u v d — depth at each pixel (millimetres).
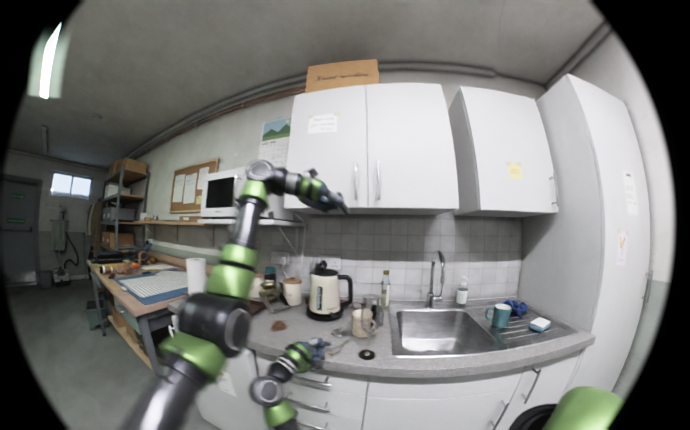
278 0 575
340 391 516
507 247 873
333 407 518
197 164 1469
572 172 449
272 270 1106
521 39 520
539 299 640
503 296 860
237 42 822
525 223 828
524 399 335
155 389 104
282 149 1255
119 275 875
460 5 490
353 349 557
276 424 247
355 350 551
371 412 484
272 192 459
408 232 1031
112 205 1915
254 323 691
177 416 100
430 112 720
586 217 388
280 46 921
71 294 1207
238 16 628
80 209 1855
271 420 252
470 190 748
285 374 340
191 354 158
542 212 583
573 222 463
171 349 152
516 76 823
